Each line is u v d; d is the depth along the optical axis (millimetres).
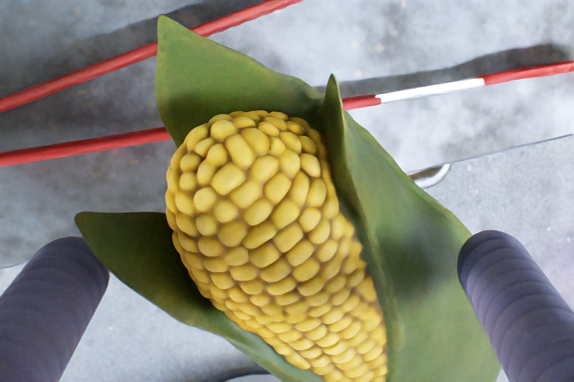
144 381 1183
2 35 305
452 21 354
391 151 349
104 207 318
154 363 1186
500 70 362
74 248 175
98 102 315
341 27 341
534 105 367
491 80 339
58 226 314
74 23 311
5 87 306
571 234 1364
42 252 173
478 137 360
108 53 315
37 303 149
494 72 361
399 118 350
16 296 151
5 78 306
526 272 168
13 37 306
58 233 314
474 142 360
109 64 293
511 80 341
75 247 176
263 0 331
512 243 185
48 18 309
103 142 294
